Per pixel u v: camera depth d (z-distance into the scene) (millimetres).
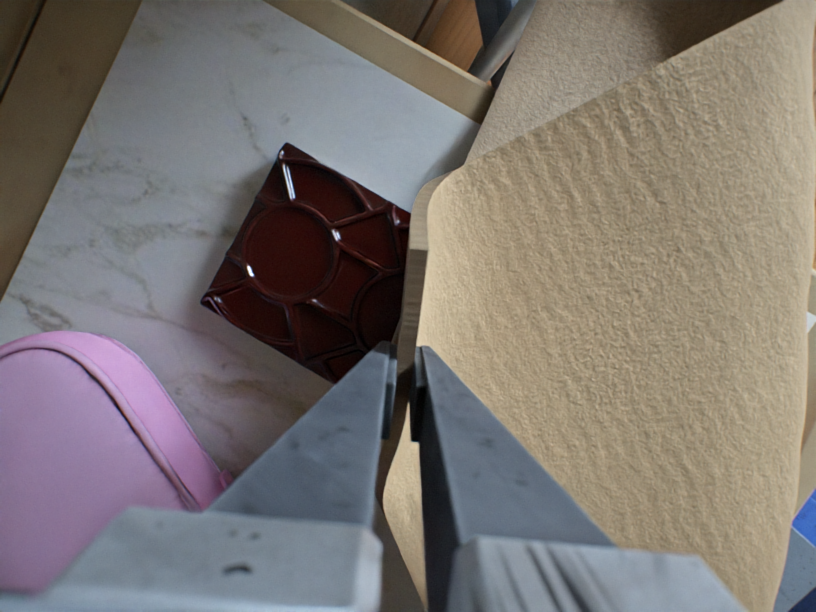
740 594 154
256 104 203
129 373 194
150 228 211
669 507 150
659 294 147
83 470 185
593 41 198
